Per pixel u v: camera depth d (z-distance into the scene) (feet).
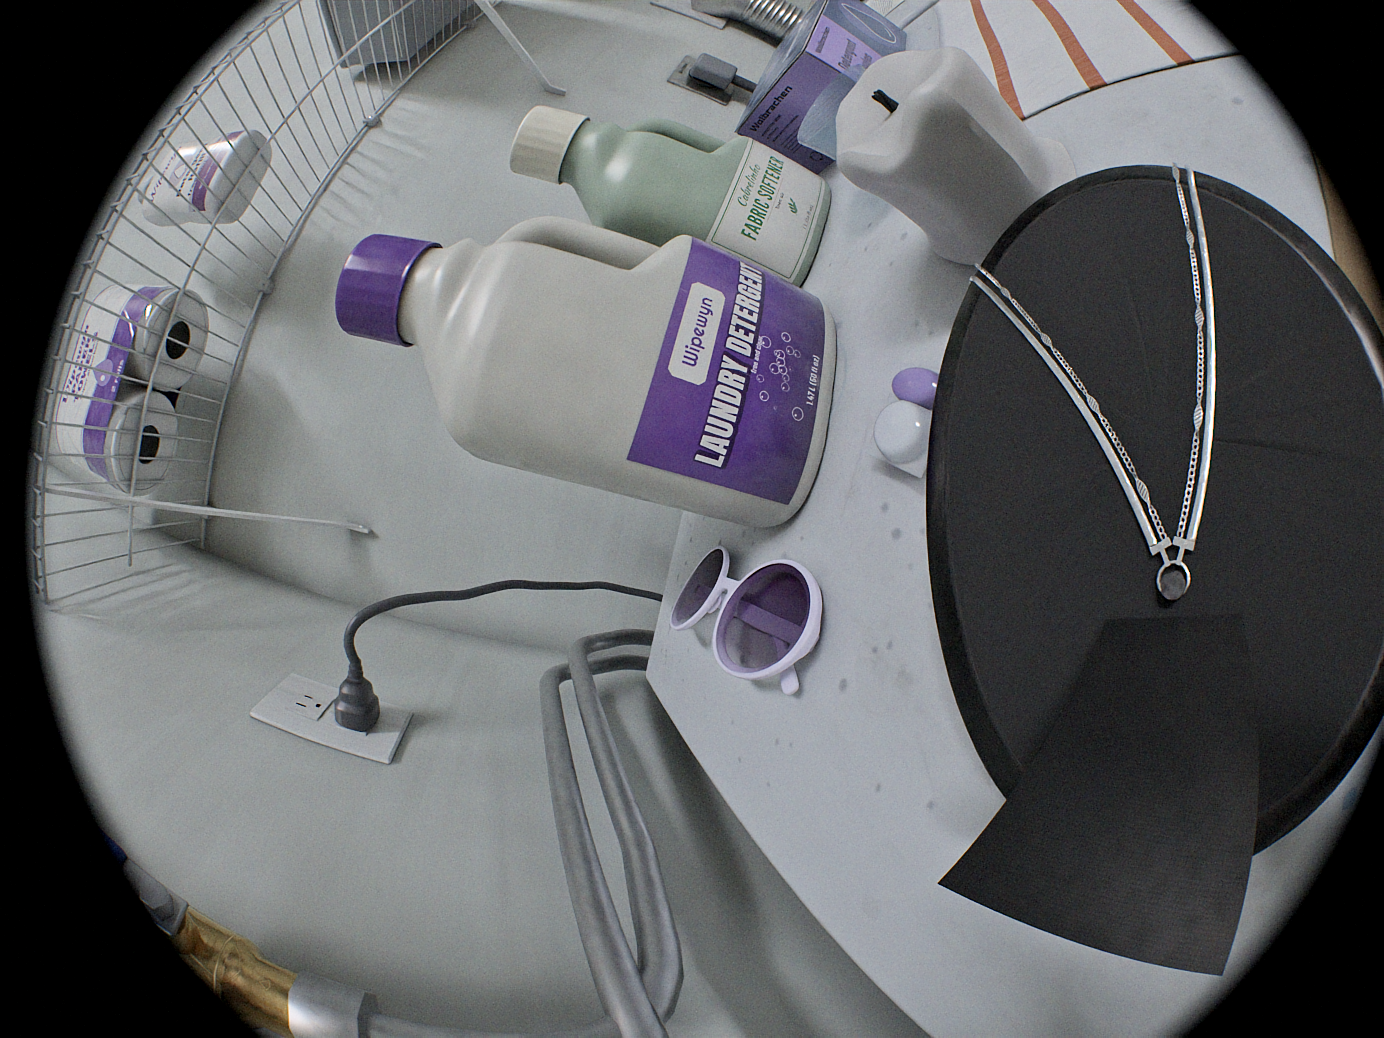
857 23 0.528
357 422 1.156
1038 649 0.238
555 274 0.488
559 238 0.597
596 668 1.229
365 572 1.208
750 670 0.596
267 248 0.744
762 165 0.745
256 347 0.881
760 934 0.449
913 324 0.541
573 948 0.350
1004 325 0.314
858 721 0.480
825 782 0.493
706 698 0.862
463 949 0.273
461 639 1.322
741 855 0.659
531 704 1.065
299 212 0.842
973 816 0.296
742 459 0.623
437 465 1.314
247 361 0.868
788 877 0.479
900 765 0.400
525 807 0.638
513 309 0.466
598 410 0.531
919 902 0.295
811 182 0.801
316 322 1.011
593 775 0.827
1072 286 0.243
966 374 0.353
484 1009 0.192
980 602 0.296
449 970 0.228
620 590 1.358
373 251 0.403
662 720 1.213
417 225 1.137
